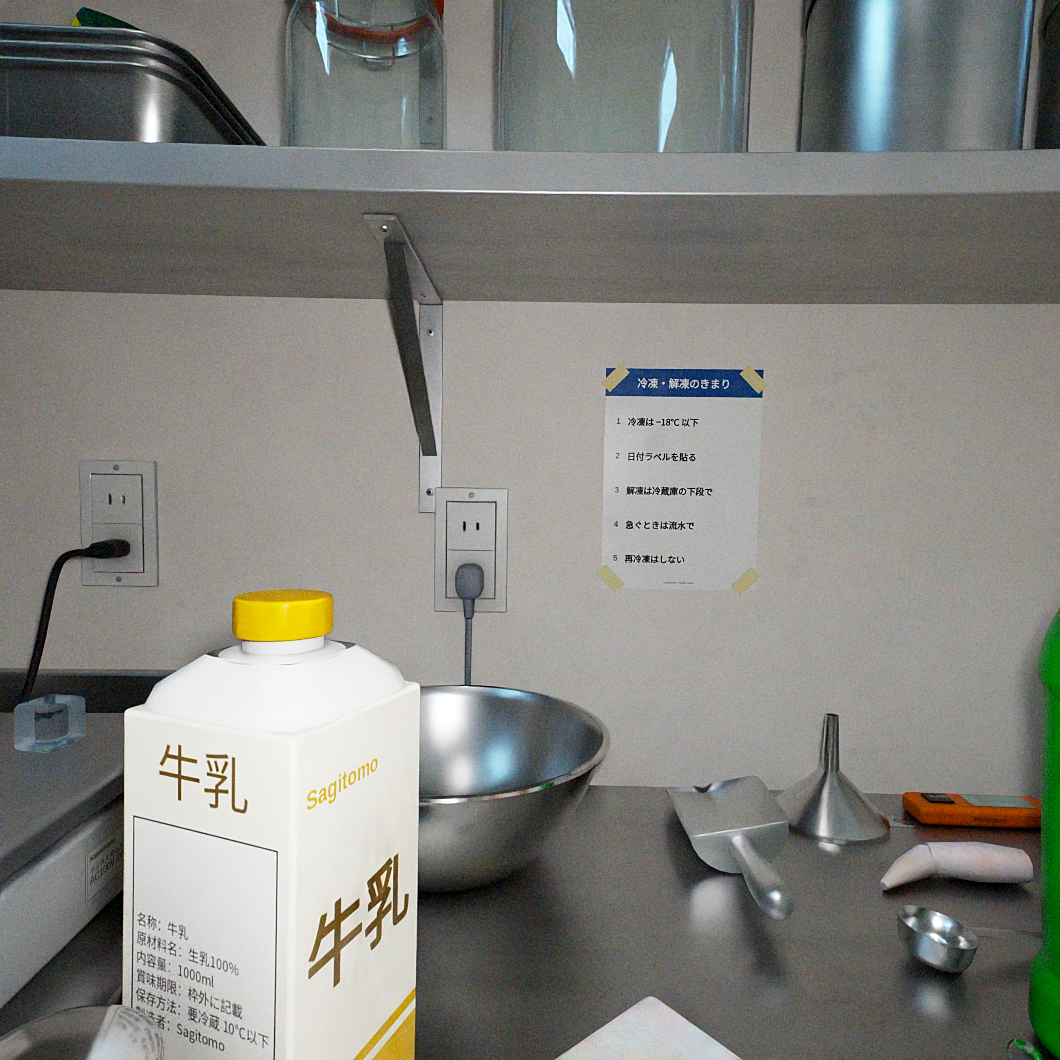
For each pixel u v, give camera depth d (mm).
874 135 483
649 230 495
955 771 721
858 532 706
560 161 435
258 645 247
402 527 711
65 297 700
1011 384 696
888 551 707
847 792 599
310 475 709
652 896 498
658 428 701
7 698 704
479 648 718
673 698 719
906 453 701
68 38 444
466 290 656
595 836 579
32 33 442
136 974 244
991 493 703
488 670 719
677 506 705
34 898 394
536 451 705
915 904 499
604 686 719
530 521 709
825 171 433
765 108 682
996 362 695
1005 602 709
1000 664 713
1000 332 693
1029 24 481
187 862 233
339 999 240
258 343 701
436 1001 397
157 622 720
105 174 438
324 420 705
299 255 564
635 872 528
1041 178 433
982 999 411
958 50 464
